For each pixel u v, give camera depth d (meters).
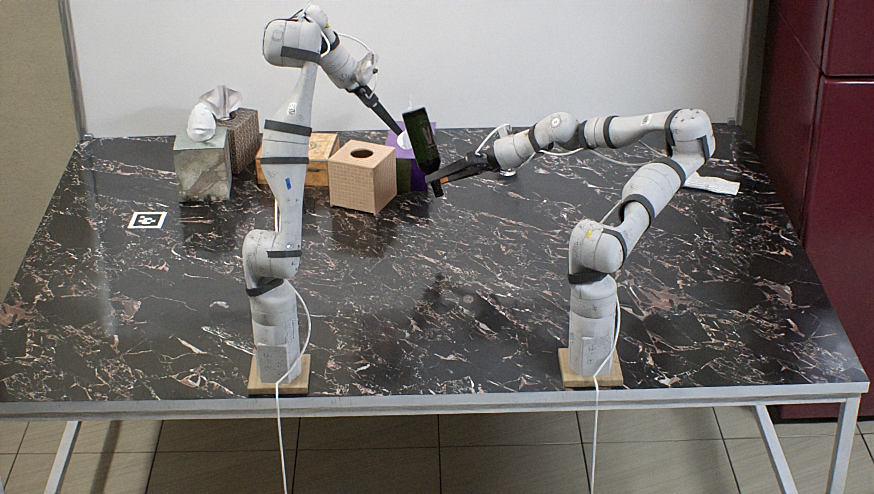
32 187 4.280
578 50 3.872
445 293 3.204
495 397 2.866
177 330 3.086
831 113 3.472
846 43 3.378
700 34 3.853
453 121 3.975
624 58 3.886
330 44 3.050
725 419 4.031
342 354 2.993
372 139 3.931
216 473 3.856
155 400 2.857
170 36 3.829
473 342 3.025
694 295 3.176
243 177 3.739
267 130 2.725
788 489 3.419
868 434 3.950
